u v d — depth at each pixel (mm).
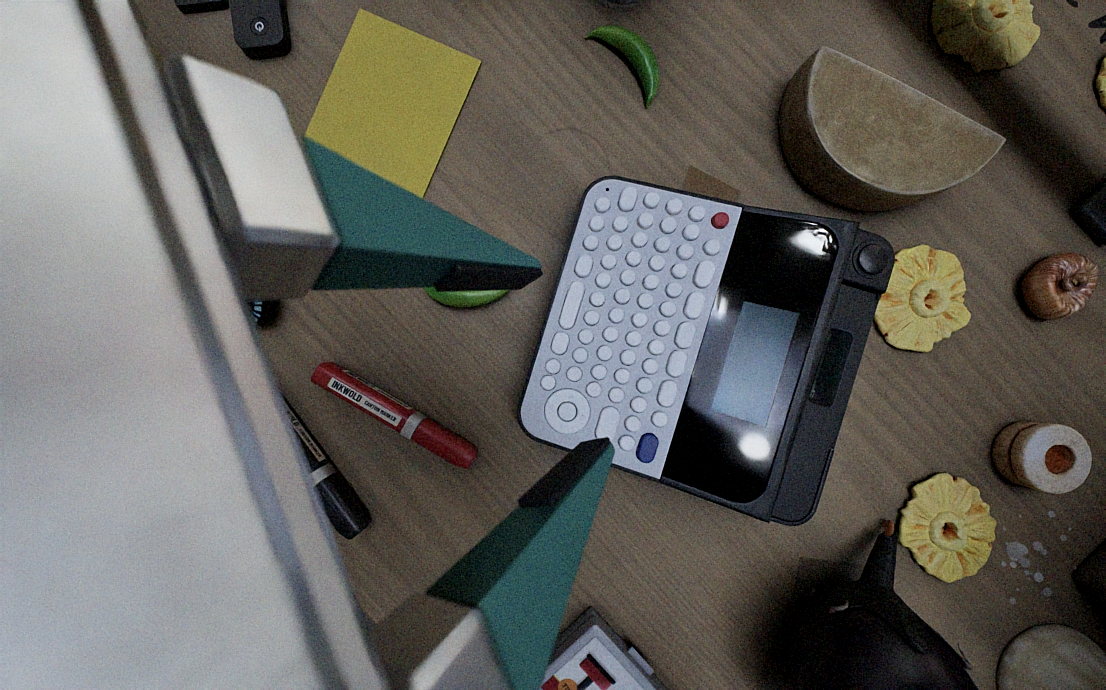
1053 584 231
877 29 231
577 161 230
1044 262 224
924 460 231
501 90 230
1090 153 232
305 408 229
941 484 227
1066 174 232
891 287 226
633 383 198
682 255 194
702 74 231
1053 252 231
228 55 230
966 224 231
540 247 230
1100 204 225
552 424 200
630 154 231
